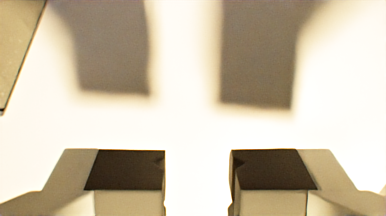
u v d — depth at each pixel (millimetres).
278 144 104
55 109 104
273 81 99
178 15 95
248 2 94
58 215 63
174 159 107
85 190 68
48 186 69
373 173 105
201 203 111
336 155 104
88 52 99
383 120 101
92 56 99
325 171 75
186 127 104
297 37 96
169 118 103
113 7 95
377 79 98
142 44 98
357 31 94
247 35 96
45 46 99
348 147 103
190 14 95
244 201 70
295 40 96
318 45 96
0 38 101
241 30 96
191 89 101
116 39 98
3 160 109
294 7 93
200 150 106
